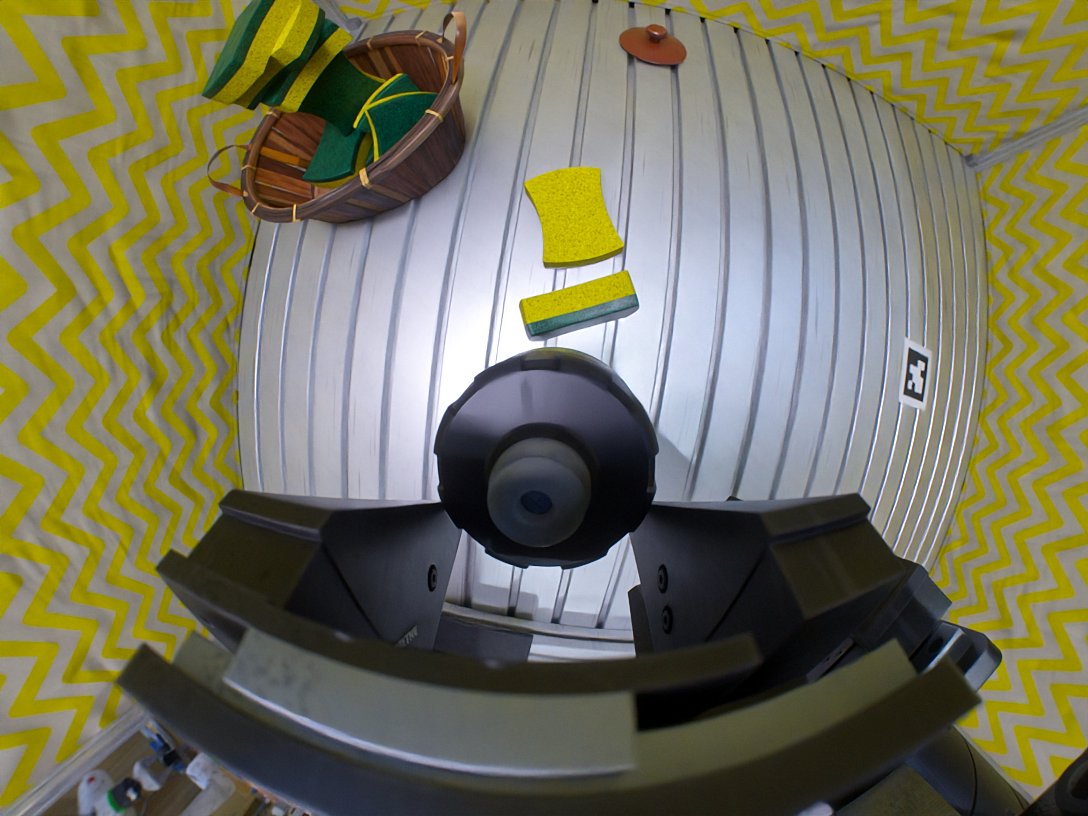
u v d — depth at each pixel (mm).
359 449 353
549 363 100
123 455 181
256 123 257
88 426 137
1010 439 185
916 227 244
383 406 347
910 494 287
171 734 1110
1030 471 146
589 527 99
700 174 286
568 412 96
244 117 233
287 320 353
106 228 124
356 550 52
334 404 351
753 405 315
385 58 232
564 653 314
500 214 312
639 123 285
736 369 305
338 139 262
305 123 269
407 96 215
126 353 180
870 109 225
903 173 234
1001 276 193
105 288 141
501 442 97
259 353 363
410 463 348
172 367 251
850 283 276
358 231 328
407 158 240
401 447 347
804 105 249
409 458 348
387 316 334
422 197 317
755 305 296
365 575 54
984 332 234
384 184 255
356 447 354
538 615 355
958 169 203
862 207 259
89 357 135
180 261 231
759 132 273
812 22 170
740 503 68
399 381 340
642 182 294
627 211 307
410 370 337
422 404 340
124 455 182
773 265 288
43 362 90
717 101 277
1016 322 176
